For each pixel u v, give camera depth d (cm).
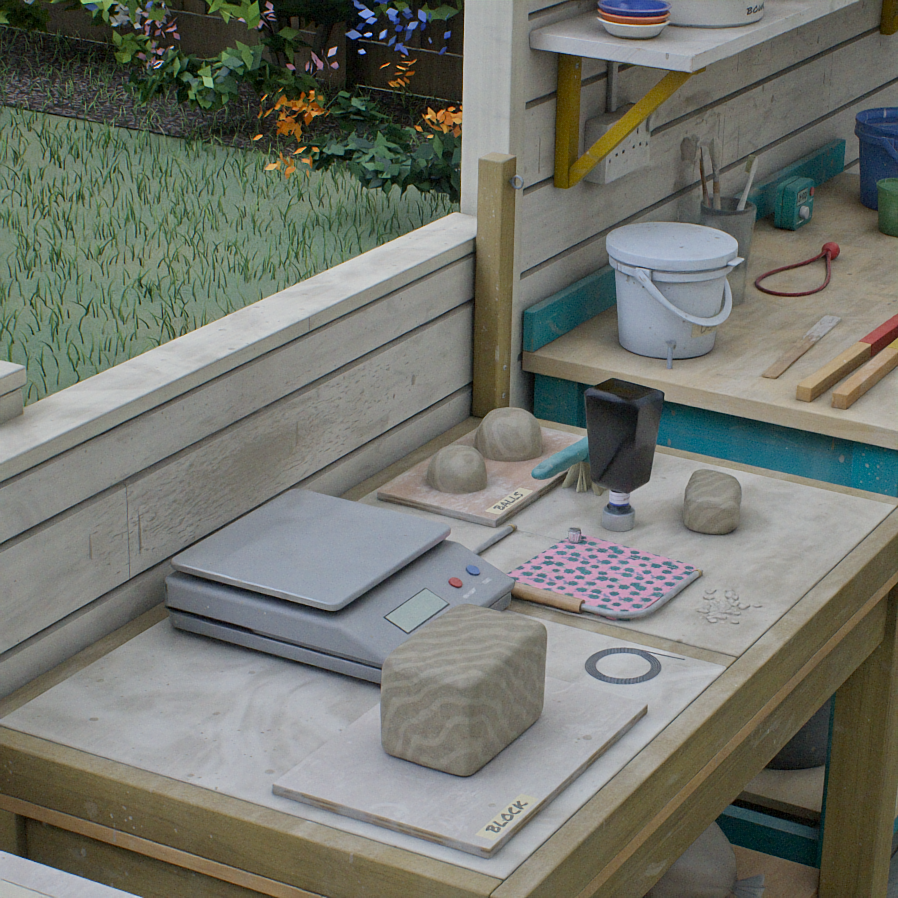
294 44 769.6
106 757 238.3
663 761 243.1
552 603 273.9
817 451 329.6
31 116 783.0
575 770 237.7
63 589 255.0
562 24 328.4
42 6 902.5
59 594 254.5
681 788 249.5
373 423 307.3
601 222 356.1
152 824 234.3
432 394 319.9
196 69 763.8
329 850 225.2
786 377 335.5
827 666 290.5
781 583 283.7
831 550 293.3
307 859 226.8
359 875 224.6
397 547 267.1
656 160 369.2
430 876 220.9
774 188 410.5
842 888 325.6
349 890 225.7
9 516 244.1
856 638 298.7
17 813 242.3
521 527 295.3
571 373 338.1
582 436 324.7
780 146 414.7
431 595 263.5
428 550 271.4
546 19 326.7
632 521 296.0
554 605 273.9
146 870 238.9
